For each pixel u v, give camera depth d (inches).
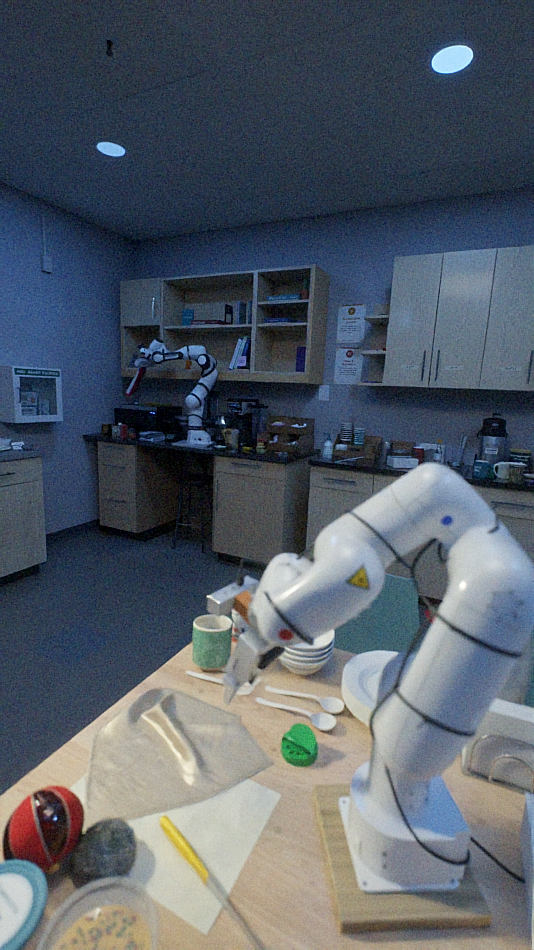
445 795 24.11
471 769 29.97
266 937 20.51
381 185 112.78
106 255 154.49
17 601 109.73
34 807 22.41
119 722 32.51
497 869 23.95
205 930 20.65
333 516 120.95
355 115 85.01
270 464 124.53
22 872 20.70
